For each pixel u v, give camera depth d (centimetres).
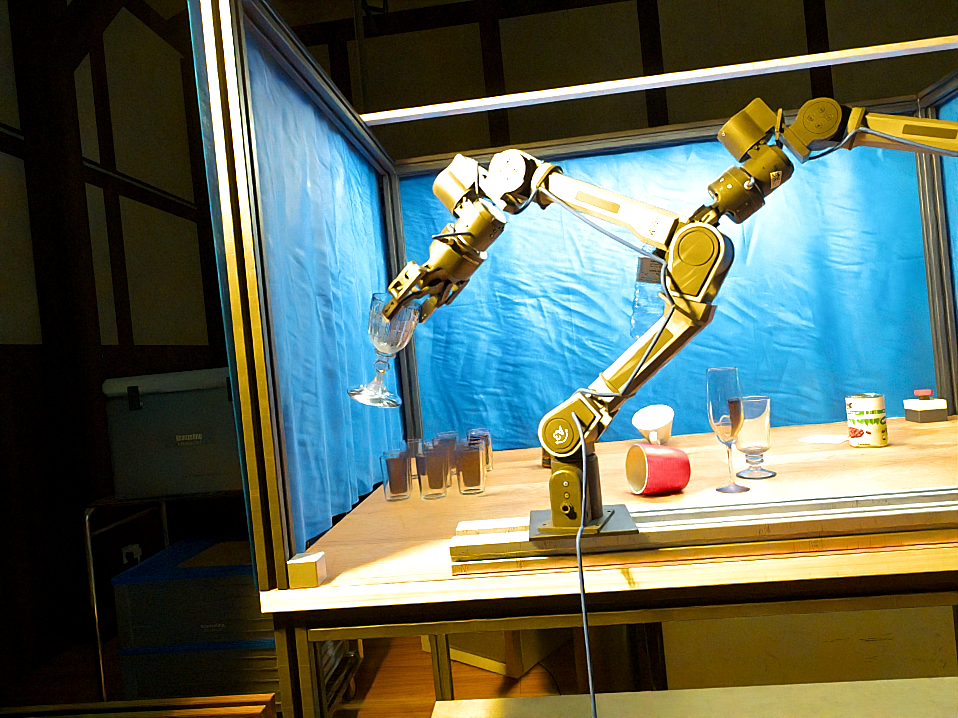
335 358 131.3
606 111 466.7
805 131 91.8
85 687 270.6
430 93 477.5
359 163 171.7
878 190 180.8
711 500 111.8
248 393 87.2
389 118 155.5
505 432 192.3
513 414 191.4
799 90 454.9
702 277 76.8
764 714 165.6
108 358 364.5
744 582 81.7
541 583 84.0
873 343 181.4
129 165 401.5
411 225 193.6
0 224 298.5
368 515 125.3
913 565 79.8
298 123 125.2
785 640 202.8
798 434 168.9
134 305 392.9
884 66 449.7
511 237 189.5
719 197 96.0
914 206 180.1
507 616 85.9
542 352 189.7
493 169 90.1
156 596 206.7
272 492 87.1
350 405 144.5
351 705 235.7
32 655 293.4
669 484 117.1
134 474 207.5
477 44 474.0
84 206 329.2
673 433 186.9
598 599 84.4
